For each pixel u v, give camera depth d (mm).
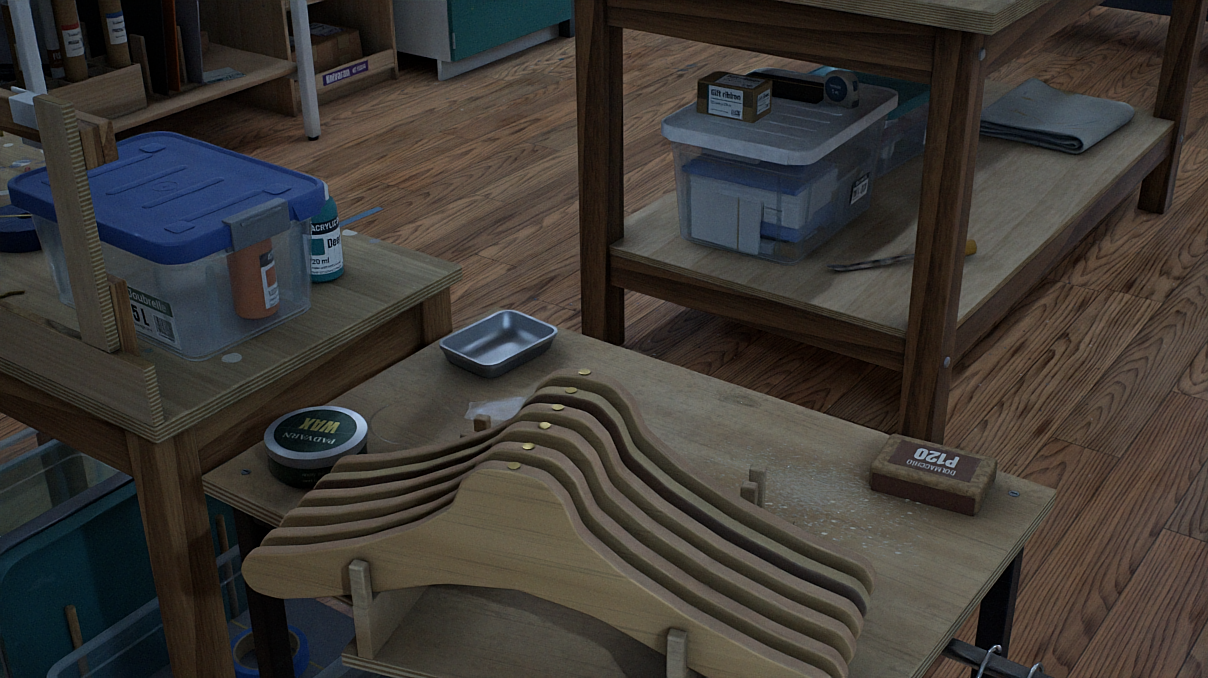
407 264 1552
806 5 2457
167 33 3857
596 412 1004
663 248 2921
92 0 3938
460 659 1025
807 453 1283
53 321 1308
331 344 1413
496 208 3759
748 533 1012
